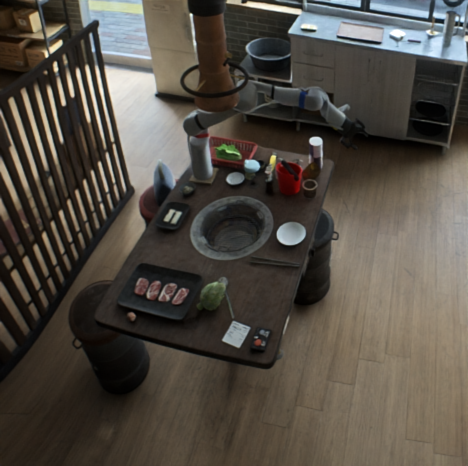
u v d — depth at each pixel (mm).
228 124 4106
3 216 2375
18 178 2096
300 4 4144
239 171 2474
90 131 2853
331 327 2653
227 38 4357
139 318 1738
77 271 2685
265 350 1707
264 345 1705
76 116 2809
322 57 3702
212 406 2233
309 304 2749
